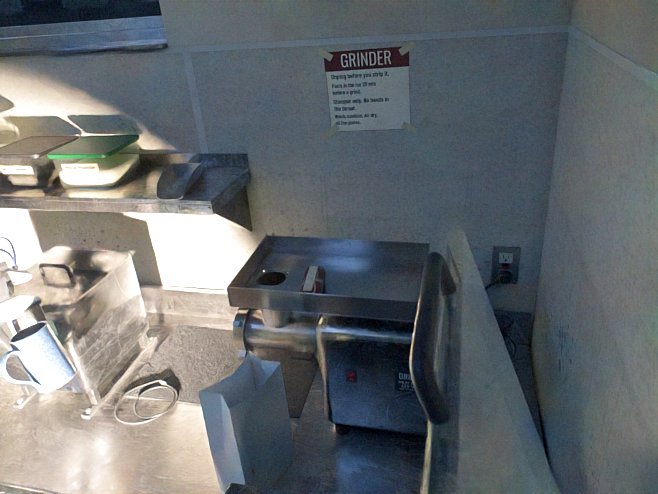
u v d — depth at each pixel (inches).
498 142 50.25
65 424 52.96
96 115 59.82
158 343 64.04
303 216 59.16
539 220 52.71
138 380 57.91
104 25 60.05
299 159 56.12
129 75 56.55
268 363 42.53
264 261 50.81
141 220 65.06
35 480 47.00
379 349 42.66
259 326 49.33
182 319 68.34
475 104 49.19
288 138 55.34
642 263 24.47
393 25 47.85
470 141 50.85
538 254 54.36
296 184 57.56
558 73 46.30
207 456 47.94
